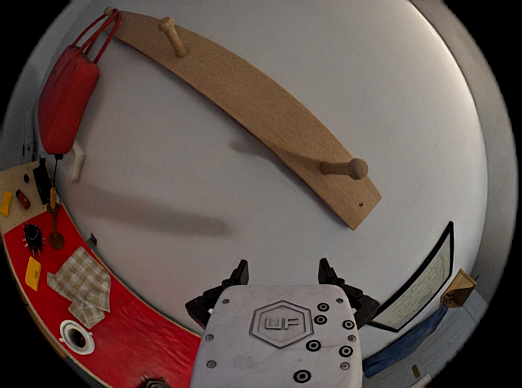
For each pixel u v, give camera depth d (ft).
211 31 0.626
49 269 0.337
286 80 0.693
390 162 0.757
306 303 0.295
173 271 0.951
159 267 0.952
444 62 0.465
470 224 0.851
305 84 0.693
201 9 0.574
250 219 0.845
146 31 0.551
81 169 0.808
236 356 0.169
